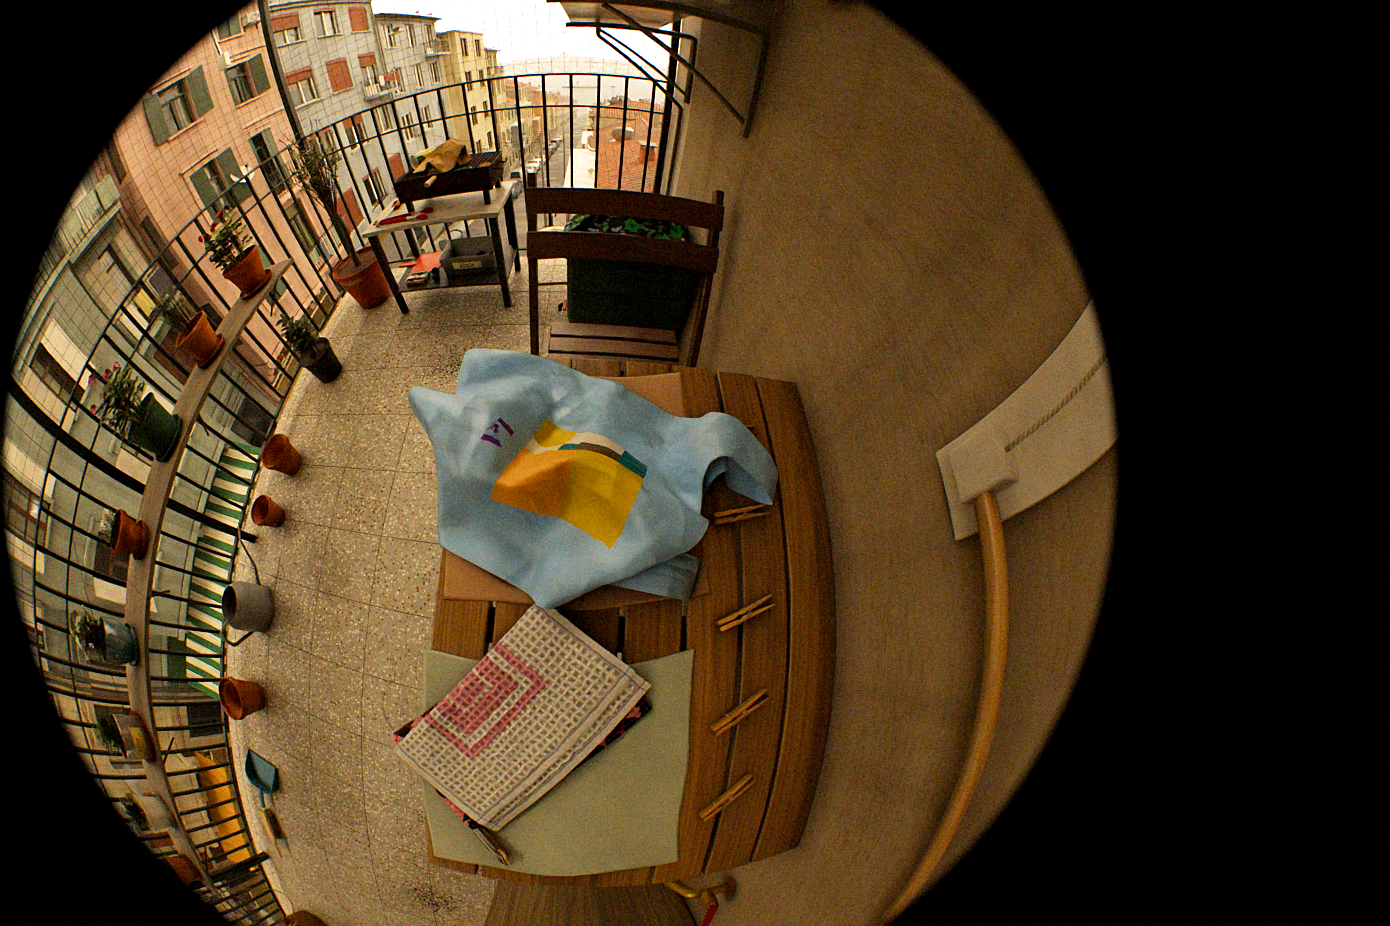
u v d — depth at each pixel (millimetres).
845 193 227
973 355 121
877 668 207
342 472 1203
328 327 1567
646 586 303
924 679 139
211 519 844
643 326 1019
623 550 299
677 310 931
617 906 304
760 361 541
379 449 1238
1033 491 61
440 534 356
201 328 595
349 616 986
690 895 218
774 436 394
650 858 197
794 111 237
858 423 296
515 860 202
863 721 195
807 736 244
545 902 324
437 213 1074
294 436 1283
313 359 1273
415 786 746
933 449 182
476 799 229
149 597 402
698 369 437
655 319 978
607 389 401
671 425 398
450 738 259
